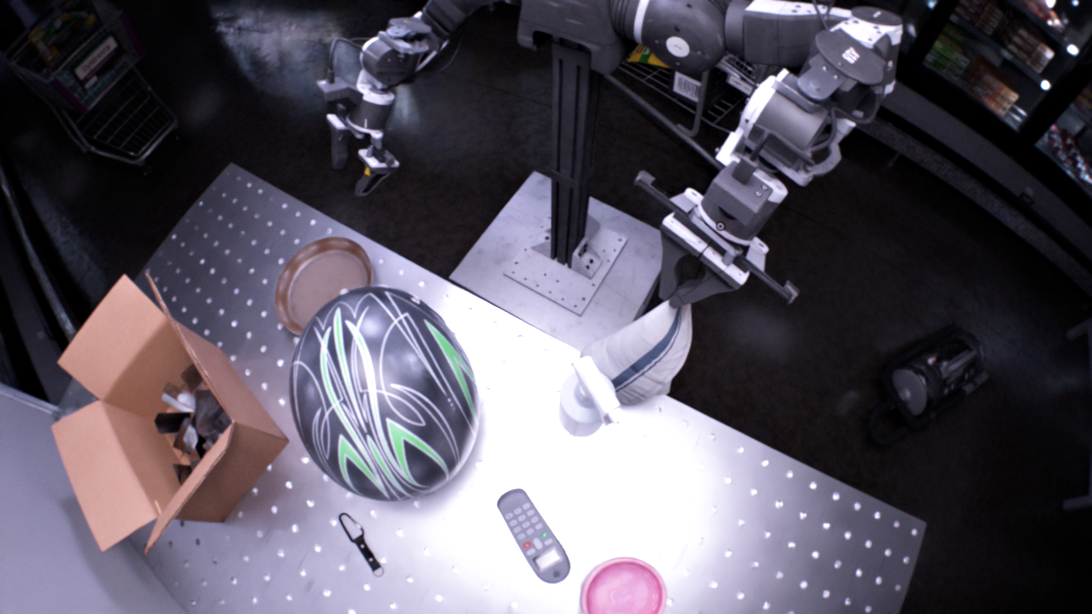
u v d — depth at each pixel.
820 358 1.515
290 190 1.856
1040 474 1.228
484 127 1.999
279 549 0.592
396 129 2.005
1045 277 1.694
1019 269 1.712
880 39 0.302
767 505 0.633
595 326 1.063
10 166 2.215
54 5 1.283
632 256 1.147
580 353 0.748
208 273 0.815
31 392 0.918
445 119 2.027
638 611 0.562
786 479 0.650
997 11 1.118
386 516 0.628
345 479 0.473
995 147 1.587
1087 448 1.239
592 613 0.557
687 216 0.383
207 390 0.652
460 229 1.748
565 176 0.831
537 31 0.607
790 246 1.728
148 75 2.478
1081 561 0.990
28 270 1.404
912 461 1.325
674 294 0.421
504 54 2.260
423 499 0.642
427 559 0.602
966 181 1.713
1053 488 1.187
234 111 2.147
